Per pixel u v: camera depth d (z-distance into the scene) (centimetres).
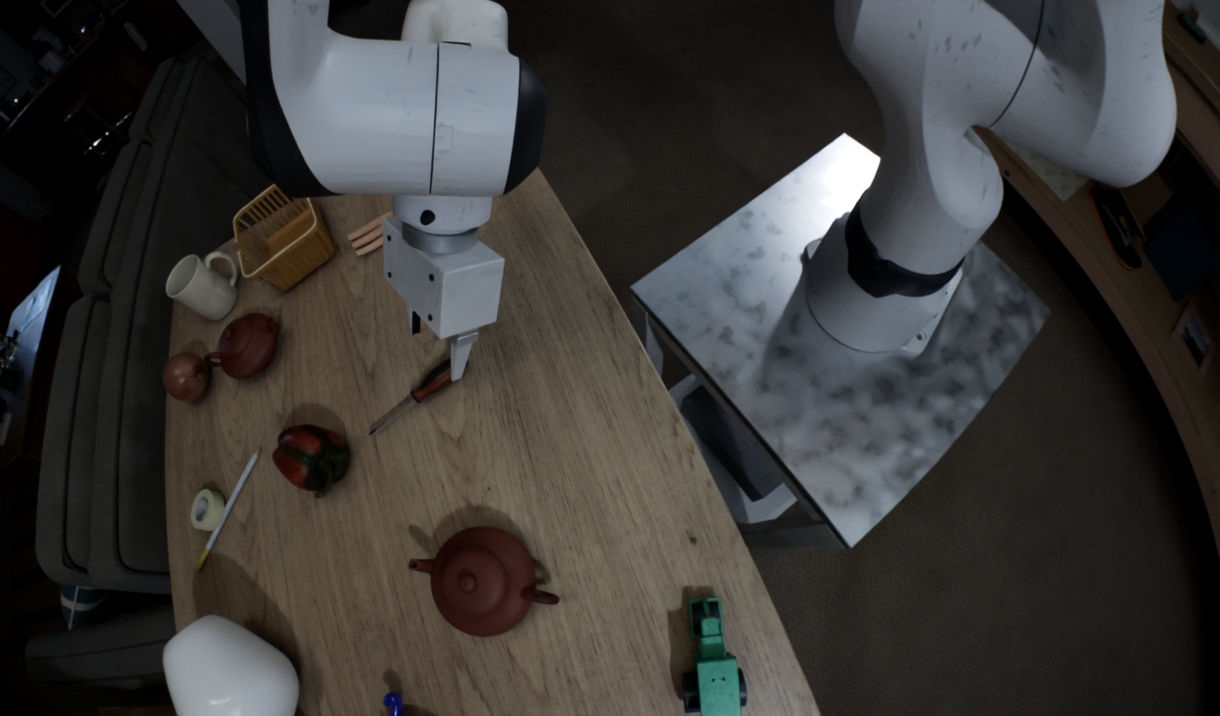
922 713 65.9
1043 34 13.4
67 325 69.1
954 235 27.3
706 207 140.2
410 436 52.0
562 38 203.0
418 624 42.5
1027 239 100.8
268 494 54.0
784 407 44.5
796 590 89.6
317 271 68.4
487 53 23.9
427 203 35.3
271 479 54.8
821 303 45.8
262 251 75.2
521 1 231.7
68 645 66.8
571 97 180.8
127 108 328.6
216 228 112.3
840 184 53.2
